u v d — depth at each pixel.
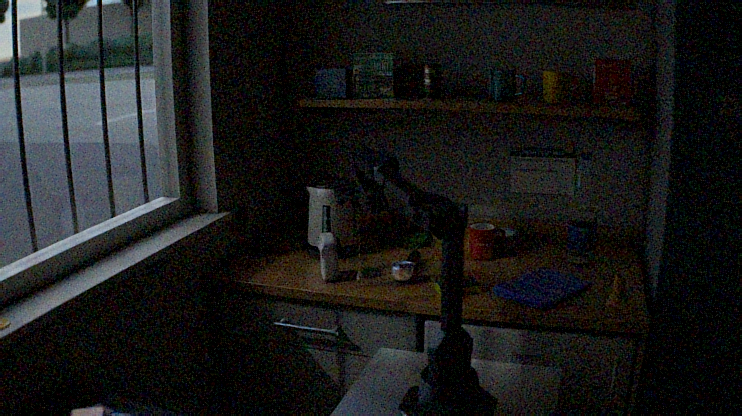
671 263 1.557
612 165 2.009
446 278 1.315
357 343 1.782
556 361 1.608
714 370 1.582
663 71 1.664
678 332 1.592
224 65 1.903
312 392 1.874
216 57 1.856
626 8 1.856
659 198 1.685
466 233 2.201
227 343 1.926
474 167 2.155
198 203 1.954
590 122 1.998
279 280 1.833
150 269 1.631
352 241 2.024
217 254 1.951
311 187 2.002
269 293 1.806
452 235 1.295
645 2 1.842
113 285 1.487
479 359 1.673
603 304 1.618
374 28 2.138
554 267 1.889
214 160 1.899
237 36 1.957
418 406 1.400
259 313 1.859
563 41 1.959
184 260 1.782
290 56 2.255
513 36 2.005
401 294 1.727
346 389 1.834
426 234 2.141
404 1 2.068
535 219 2.135
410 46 2.117
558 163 2.058
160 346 1.683
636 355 1.556
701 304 1.554
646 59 1.889
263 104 2.162
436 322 1.689
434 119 2.156
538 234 2.124
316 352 1.832
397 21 2.108
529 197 2.123
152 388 1.648
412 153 2.210
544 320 1.578
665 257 1.558
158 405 1.675
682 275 1.554
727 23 1.363
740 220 1.470
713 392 1.597
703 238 1.514
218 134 1.909
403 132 2.201
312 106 2.036
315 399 1.878
